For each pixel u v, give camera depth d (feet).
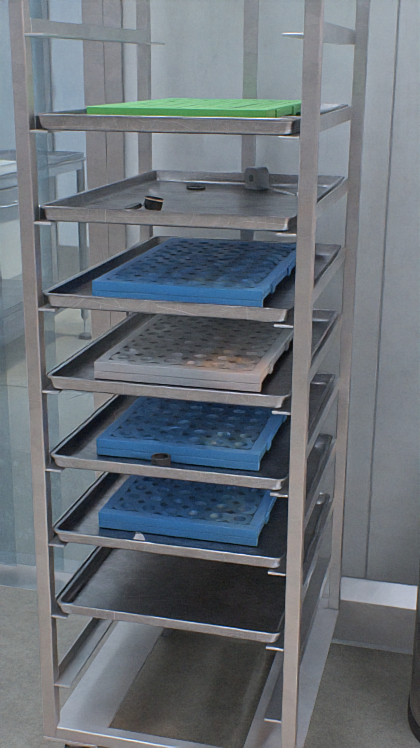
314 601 6.974
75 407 13.412
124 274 5.685
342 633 7.964
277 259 6.153
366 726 6.982
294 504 5.306
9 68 18.352
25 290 5.352
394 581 7.904
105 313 7.842
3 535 9.758
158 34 7.173
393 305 7.292
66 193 19.198
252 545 5.718
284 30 6.948
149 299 5.215
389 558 7.859
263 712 6.403
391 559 7.857
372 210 7.139
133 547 5.660
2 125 18.252
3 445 12.062
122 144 7.426
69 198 5.559
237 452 5.583
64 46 18.408
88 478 11.109
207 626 5.660
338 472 7.289
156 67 7.242
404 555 7.820
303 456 5.217
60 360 15.541
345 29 5.922
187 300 5.401
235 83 7.132
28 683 7.440
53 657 5.997
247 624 5.796
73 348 16.203
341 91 6.965
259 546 5.725
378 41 6.815
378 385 7.489
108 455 5.804
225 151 7.286
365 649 7.895
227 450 5.611
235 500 6.081
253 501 6.127
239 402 5.251
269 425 6.005
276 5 6.916
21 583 8.855
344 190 6.498
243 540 5.723
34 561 9.246
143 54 6.796
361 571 7.951
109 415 6.443
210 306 5.121
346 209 6.747
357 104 6.536
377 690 7.382
